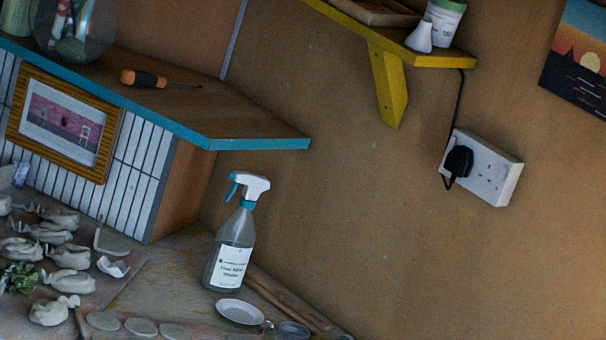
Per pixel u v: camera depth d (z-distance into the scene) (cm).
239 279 290.6
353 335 291.7
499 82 260.7
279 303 291.8
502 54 259.6
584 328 253.8
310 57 291.7
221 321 278.9
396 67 267.5
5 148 306.5
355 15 259.6
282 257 303.2
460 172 261.6
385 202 282.2
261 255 307.5
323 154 292.1
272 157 302.1
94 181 297.2
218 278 288.3
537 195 257.7
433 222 274.5
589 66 246.1
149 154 292.5
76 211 291.1
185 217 311.0
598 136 247.8
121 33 307.0
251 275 301.0
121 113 290.9
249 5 302.0
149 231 298.1
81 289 266.7
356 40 282.9
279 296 296.2
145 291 280.0
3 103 303.9
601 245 249.7
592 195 249.9
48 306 252.1
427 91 272.2
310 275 298.2
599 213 249.3
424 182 275.0
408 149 276.8
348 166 287.8
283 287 302.5
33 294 262.2
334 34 286.7
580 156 250.7
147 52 308.6
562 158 253.2
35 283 266.3
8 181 299.0
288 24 295.0
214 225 316.6
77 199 302.8
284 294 297.0
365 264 287.5
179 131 276.1
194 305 281.4
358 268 288.9
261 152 304.2
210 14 304.8
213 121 283.6
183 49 308.2
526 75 256.6
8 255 271.2
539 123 255.8
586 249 251.8
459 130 264.2
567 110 251.5
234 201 311.4
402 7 270.1
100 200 300.6
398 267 281.7
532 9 254.2
